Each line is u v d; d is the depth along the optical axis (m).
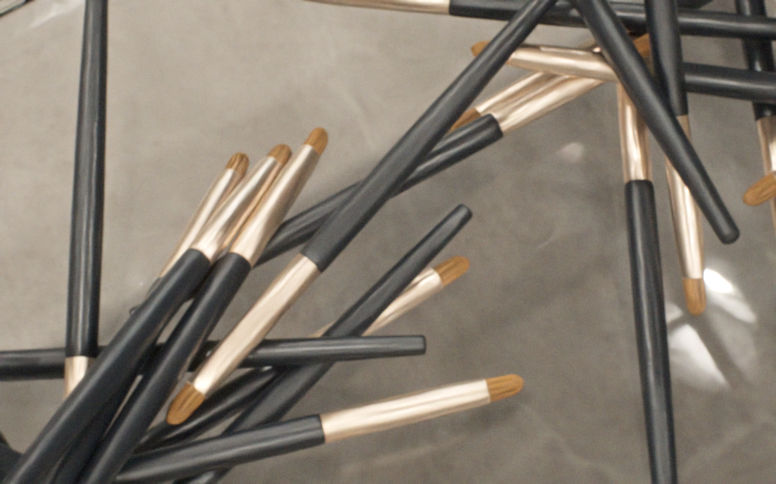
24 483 0.432
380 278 0.507
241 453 0.481
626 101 0.533
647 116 0.496
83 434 0.458
